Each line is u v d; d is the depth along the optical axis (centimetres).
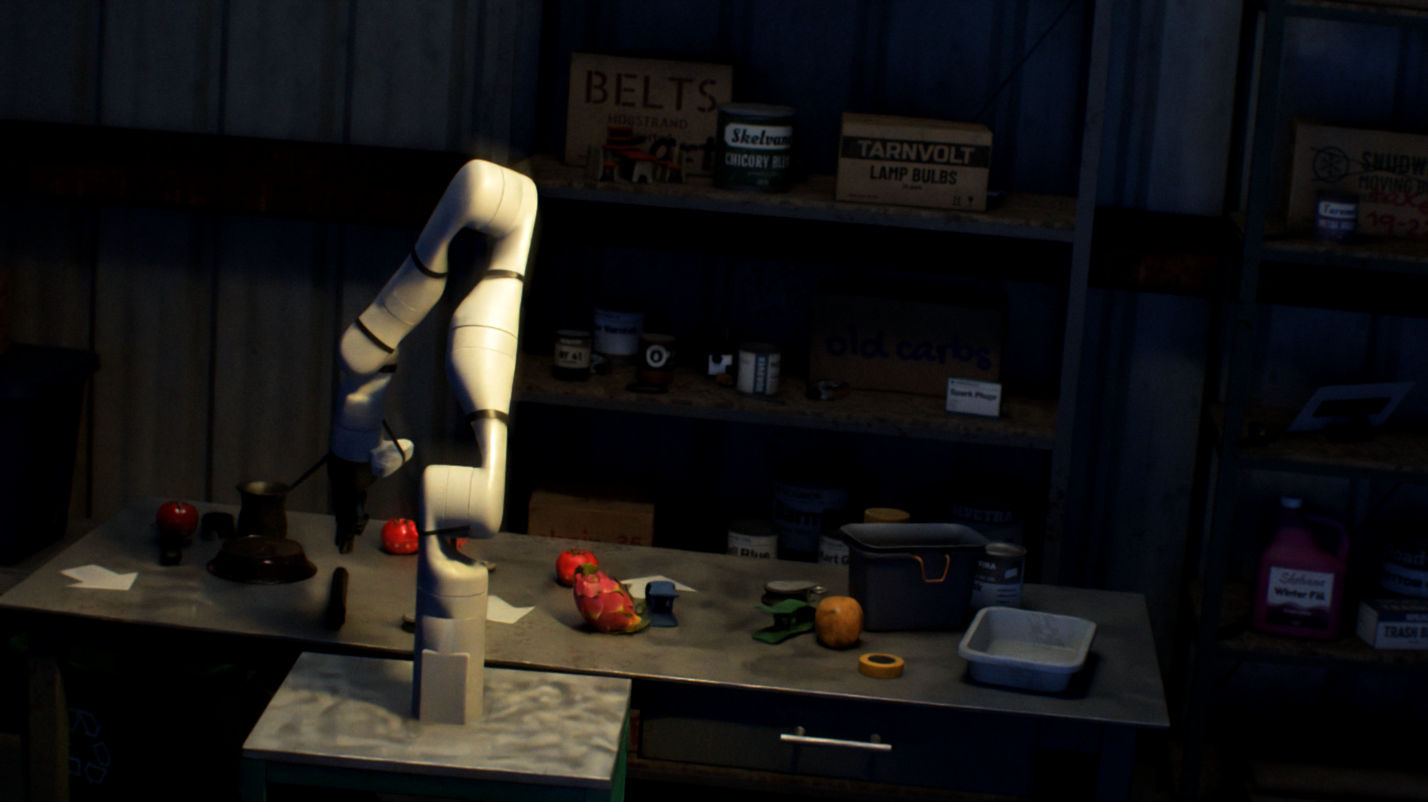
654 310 579.2
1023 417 514.3
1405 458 500.8
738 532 520.2
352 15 575.2
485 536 321.9
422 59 574.2
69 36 582.0
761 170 503.2
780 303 575.5
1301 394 565.9
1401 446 512.3
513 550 410.1
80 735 445.2
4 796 508.5
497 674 346.6
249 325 591.5
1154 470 573.8
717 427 585.3
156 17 579.0
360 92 576.9
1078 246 492.3
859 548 376.3
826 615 368.8
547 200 554.1
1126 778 350.6
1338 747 535.1
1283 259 488.5
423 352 587.6
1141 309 566.5
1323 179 511.5
